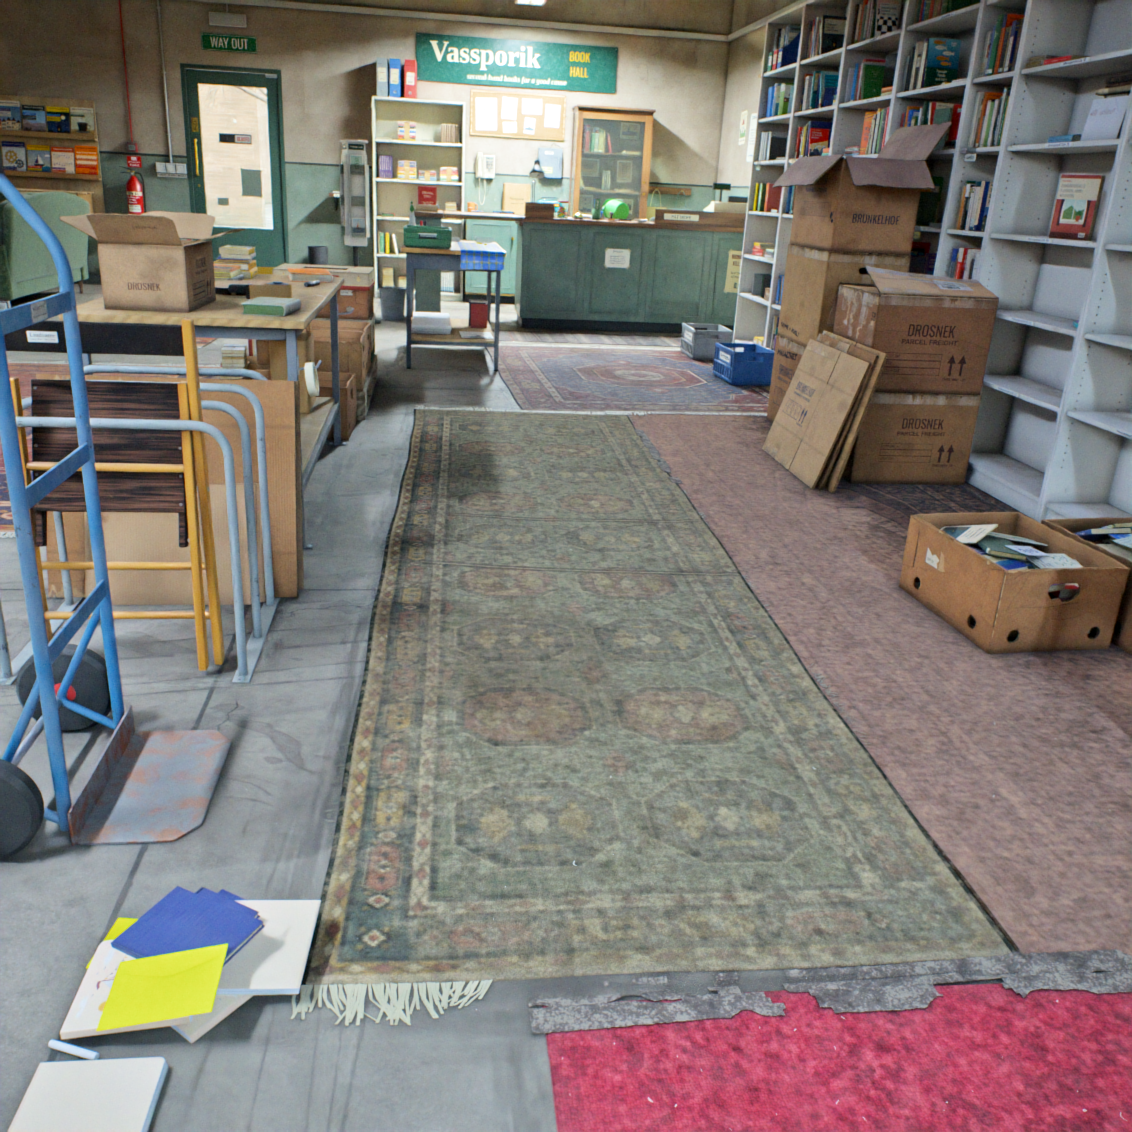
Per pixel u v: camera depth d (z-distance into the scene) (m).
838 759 2.228
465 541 3.460
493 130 10.228
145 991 1.436
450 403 5.631
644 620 2.899
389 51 9.872
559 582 3.144
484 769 2.117
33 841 1.822
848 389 4.256
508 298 10.483
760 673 2.613
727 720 2.369
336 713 2.313
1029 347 4.524
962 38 5.108
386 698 2.384
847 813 2.033
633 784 2.093
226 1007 1.462
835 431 4.257
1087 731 2.409
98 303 3.179
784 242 7.033
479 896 1.738
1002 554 2.907
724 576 3.266
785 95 7.052
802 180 4.790
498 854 1.850
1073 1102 1.398
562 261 8.631
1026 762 2.258
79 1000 1.441
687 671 2.602
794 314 5.216
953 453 4.449
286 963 1.522
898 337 4.238
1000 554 2.908
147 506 2.296
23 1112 1.286
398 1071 1.392
